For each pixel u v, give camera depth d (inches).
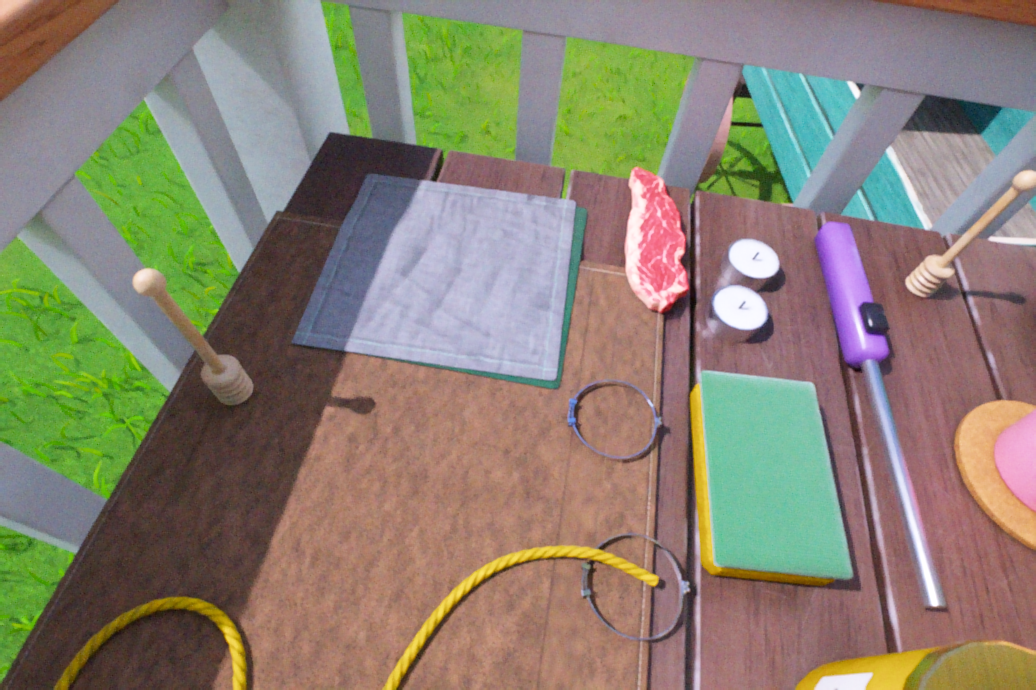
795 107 41.61
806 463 12.09
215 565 11.15
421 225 16.47
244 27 16.80
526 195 17.61
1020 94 15.60
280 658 10.35
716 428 12.42
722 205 18.06
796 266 16.80
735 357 14.86
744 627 11.26
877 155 18.02
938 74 15.54
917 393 14.59
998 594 11.90
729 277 16.18
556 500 12.31
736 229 17.50
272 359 13.79
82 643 10.28
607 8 15.63
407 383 13.66
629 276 15.66
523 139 19.85
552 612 11.07
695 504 12.70
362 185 17.44
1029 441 12.39
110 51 12.53
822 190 19.48
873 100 16.72
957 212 20.04
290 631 10.60
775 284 16.35
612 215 17.49
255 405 13.10
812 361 14.94
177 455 12.33
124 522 11.49
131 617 10.39
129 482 11.94
